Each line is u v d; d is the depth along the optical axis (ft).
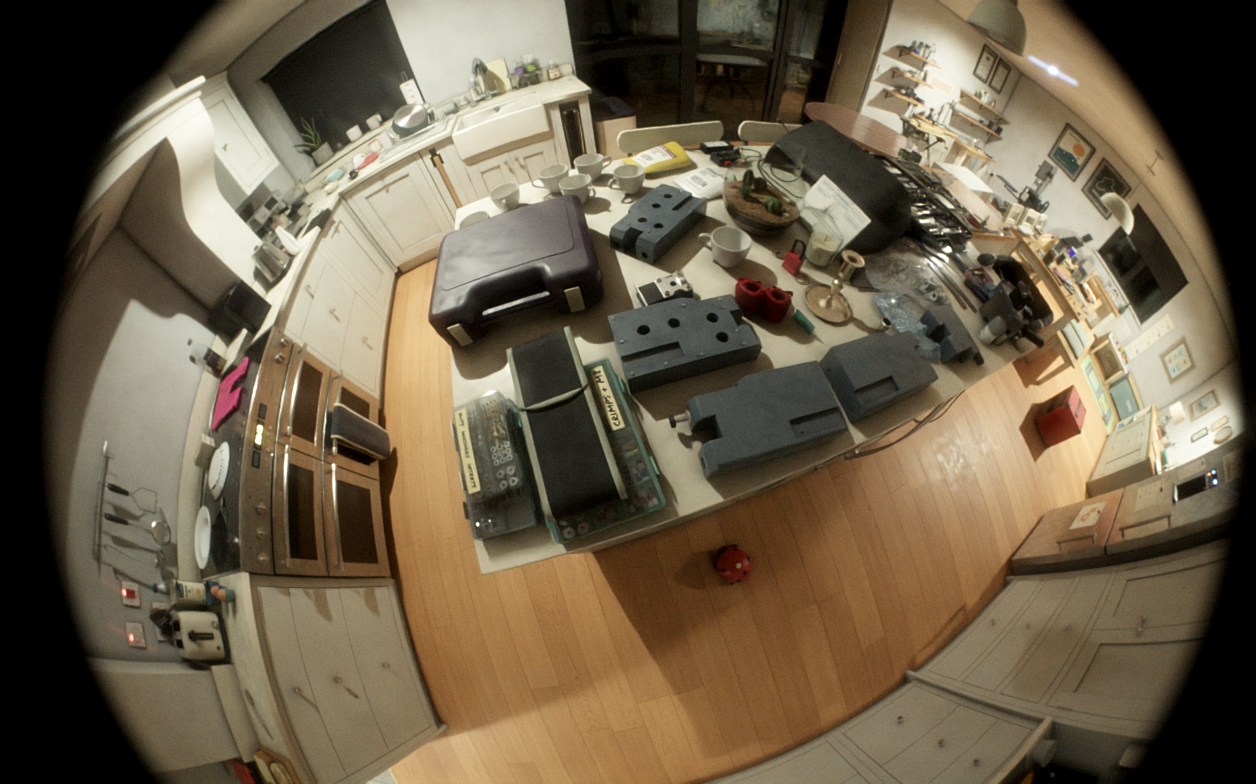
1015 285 2.589
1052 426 4.115
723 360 1.899
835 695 3.513
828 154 2.122
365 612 3.255
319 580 2.696
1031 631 2.026
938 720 2.061
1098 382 4.889
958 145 6.527
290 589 2.184
